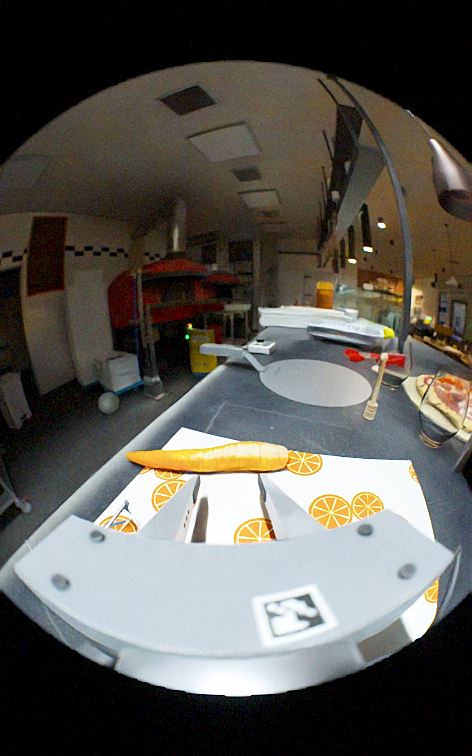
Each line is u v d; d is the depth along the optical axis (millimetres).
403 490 141
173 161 1274
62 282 2035
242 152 1188
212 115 552
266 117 577
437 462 157
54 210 1262
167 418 297
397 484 151
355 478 175
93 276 1948
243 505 161
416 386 341
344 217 1213
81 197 1345
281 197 2383
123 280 2188
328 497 159
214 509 156
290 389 385
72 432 1521
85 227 2028
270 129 763
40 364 1954
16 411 1359
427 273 4310
